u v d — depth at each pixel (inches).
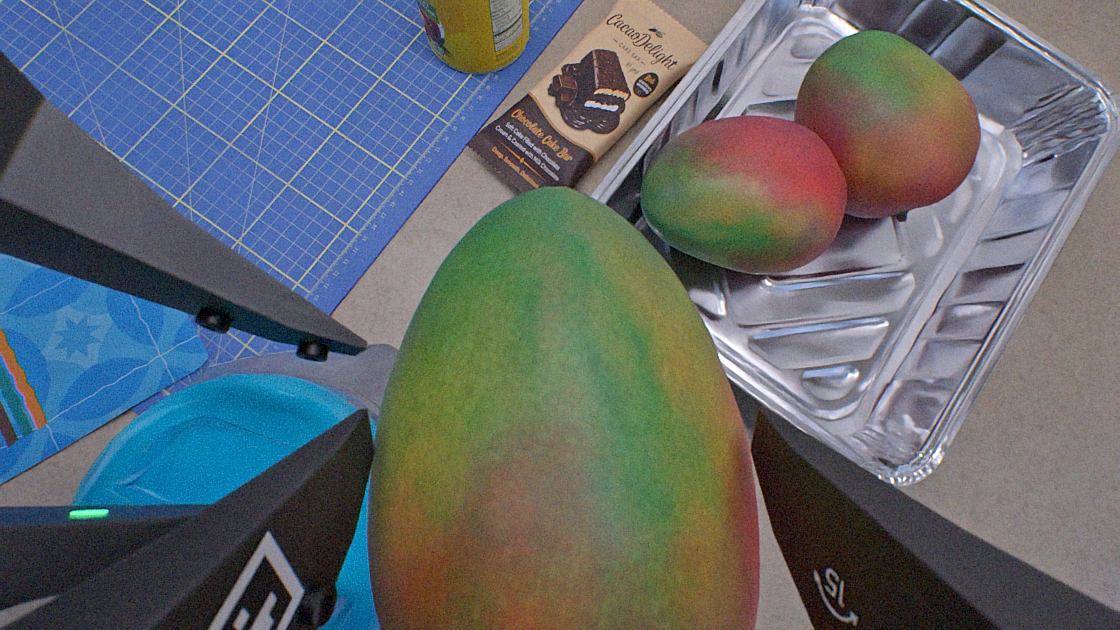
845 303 15.25
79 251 3.60
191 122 15.16
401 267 14.81
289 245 14.64
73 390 13.62
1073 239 16.06
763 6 14.83
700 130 13.03
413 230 15.03
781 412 12.37
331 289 14.47
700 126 13.24
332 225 14.81
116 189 3.38
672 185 12.54
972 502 14.42
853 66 13.22
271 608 2.82
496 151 14.95
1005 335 13.01
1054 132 15.62
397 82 15.73
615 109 14.97
